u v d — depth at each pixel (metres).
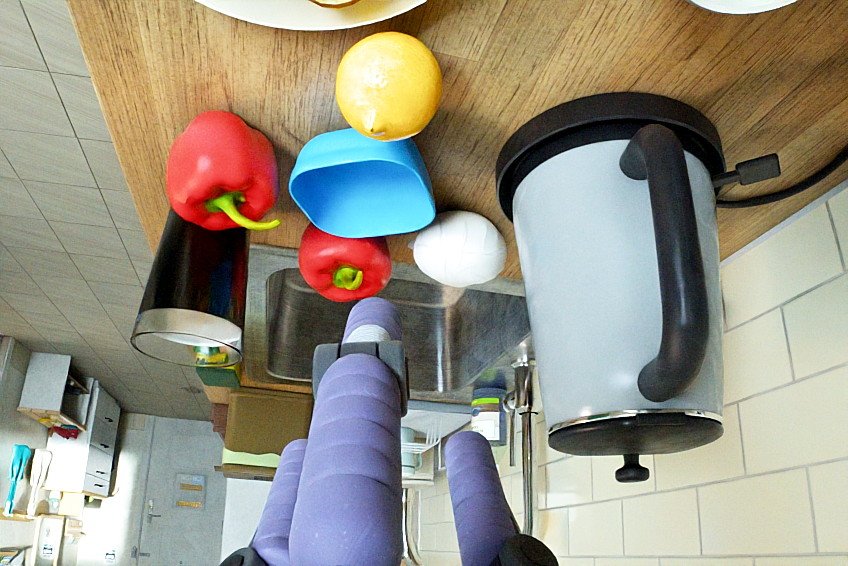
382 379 0.094
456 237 0.489
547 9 0.309
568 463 0.885
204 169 0.359
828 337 0.453
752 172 0.379
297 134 0.419
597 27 0.319
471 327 1.041
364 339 0.114
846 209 0.443
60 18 1.287
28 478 4.060
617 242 0.353
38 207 2.114
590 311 0.353
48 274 2.694
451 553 1.391
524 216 0.412
